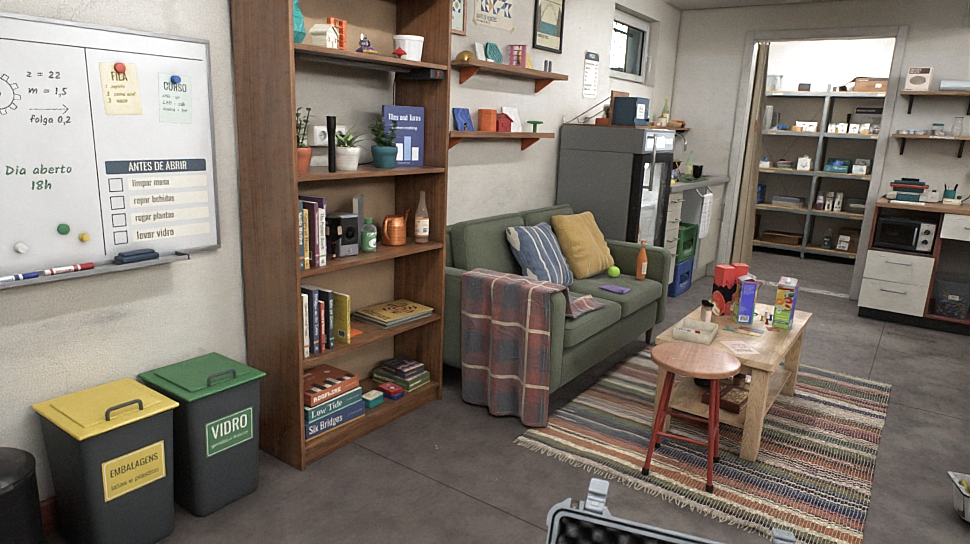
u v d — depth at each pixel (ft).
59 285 6.039
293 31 6.467
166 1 6.410
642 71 17.227
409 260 9.543
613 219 13.006
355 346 7.990
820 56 21.778
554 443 8.483
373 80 8.886
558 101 13.217
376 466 7.767
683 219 17.285
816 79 21.961
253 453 7.005
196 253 7.134
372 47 8.644
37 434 6.098
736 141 17.736
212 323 7.447
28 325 5.881
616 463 8.041
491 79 11.162
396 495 7.190
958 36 14.610
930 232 14.062
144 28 6.281
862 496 7.551
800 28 16.417
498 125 11.043
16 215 5.608
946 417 9.851
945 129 15.032
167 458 6.145
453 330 9.607
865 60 21.051
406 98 9.050
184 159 6.777
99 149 6.074
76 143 5.903
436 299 9.358
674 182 14.815
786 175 23.013
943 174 15.197
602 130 12.822
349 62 7.590
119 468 5.764
